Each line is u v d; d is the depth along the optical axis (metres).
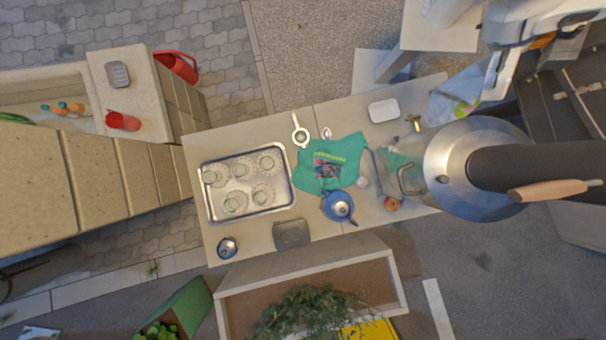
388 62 1.374
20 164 0.506
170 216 1.608
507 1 0.345
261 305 1.239
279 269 1.271
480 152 0.448
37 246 0.508
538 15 0.351
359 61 1.631
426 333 1.569
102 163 0.678
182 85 1.317
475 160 0.447
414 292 1.579
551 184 0.284
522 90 0.864
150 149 0.897
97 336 1.581
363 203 0.890
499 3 0.356
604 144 0.299
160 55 1.449
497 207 0.471
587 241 1.460
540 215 1.596
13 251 0.470
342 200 0.780
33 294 1.593
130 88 1.004
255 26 1.658
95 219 0.621
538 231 1.592
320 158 0.874
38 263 1.389
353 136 0.896
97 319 1.585
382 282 1.240
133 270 1.595
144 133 0.996
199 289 1.494
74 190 0.592
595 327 1.570
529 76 0.806
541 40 0.406
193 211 1.608
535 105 0.837
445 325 1.570
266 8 1.663
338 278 1.242
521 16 0.354
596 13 0.339
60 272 1.476
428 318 1.573
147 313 1.584
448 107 0.667
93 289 1.592
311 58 1.647
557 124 0.794
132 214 0.738
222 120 1.632
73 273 1.597
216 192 0.891
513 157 0.383
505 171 0.390
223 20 1.661
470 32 0.960
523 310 1.574
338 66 1.643
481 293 1.578
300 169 0.892
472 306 1.575
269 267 1.329
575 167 0.307
